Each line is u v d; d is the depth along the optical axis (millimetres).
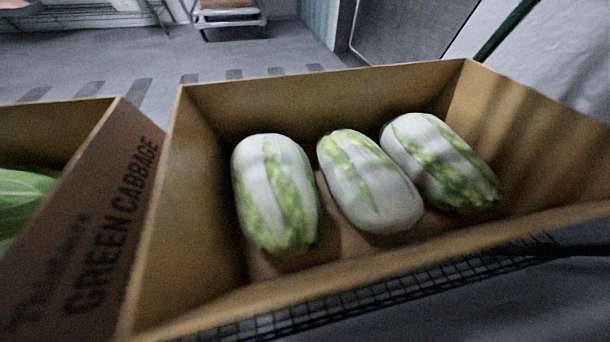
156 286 126
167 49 1318
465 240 166
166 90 969
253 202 252
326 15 1246
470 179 282
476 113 345
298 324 275
